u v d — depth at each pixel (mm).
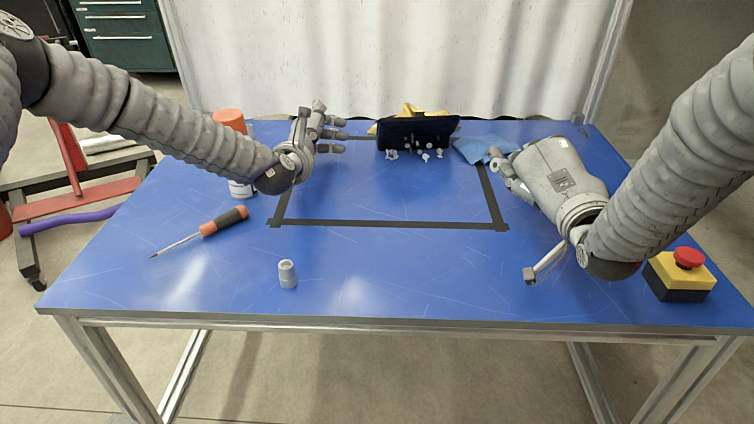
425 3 1096
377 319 686
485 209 907
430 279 746
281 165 745
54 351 1497
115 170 2262
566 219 654
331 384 1372
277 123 1278
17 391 1377
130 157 2298
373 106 1265
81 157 2155
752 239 1888
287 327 728
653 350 1446
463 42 1154
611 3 1078
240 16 1141
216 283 750
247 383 1381
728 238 1897
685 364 771
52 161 2607
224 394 1352
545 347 1465
